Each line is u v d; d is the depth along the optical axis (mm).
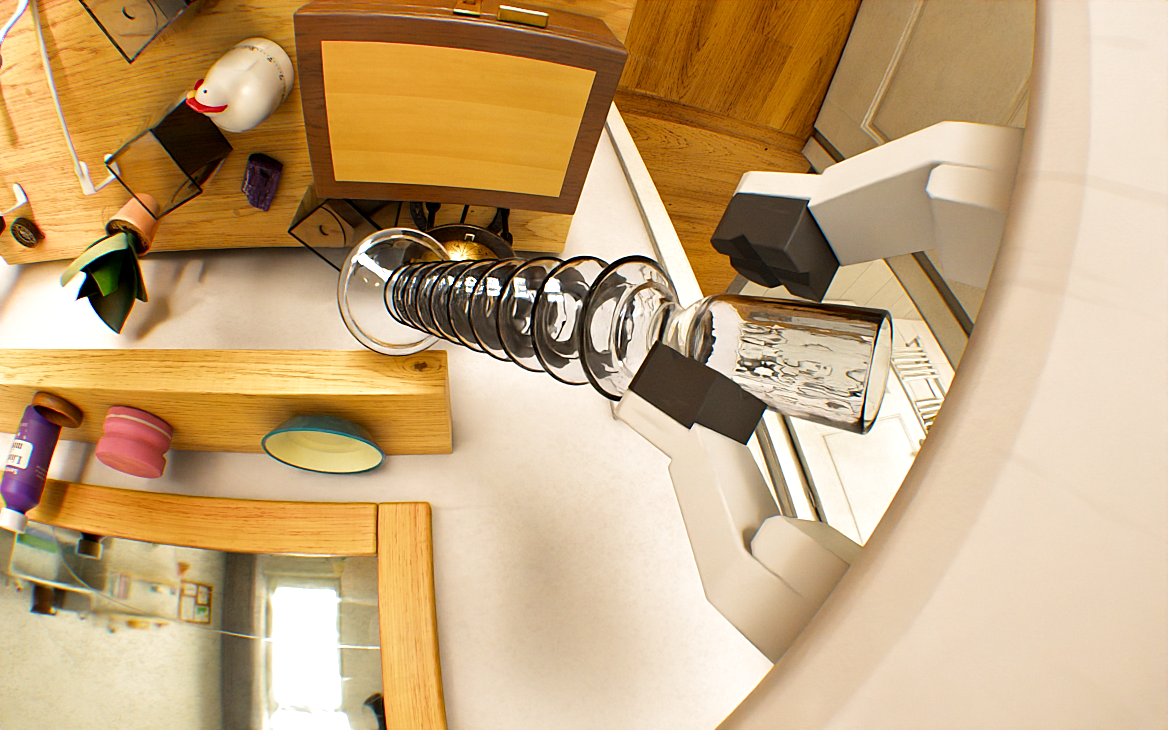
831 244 63
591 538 371
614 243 619
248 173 336
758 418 69
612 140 803
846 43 1031
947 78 732
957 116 741
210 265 426
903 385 2116
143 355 231
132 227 304
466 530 349
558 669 298
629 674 306
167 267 406
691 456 56
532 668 294
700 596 359
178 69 241
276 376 258
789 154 1425
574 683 293
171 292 390
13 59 138
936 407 2071
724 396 61
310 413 281
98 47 186
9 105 165
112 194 305
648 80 1140
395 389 278
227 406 254
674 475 57
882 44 896
